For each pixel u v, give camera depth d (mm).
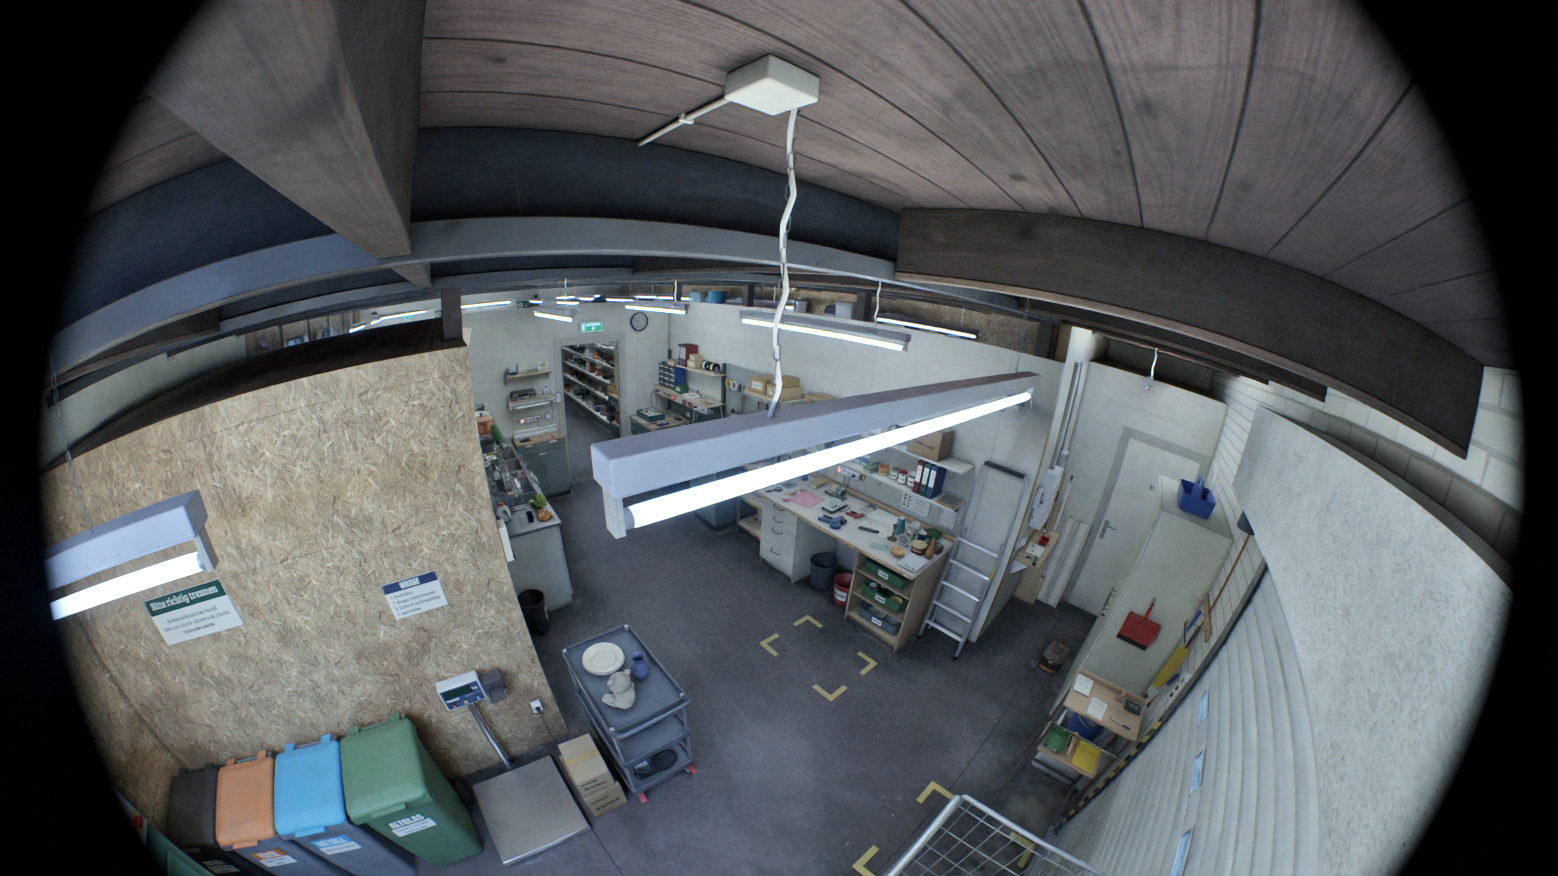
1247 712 717
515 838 1593
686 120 507
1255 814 395
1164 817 824
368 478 1303
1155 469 3224
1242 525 1171
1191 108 204
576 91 388
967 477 3415
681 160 677
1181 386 3240
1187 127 239
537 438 5239
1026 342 5423
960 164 613
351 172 105
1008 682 3146
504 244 495
